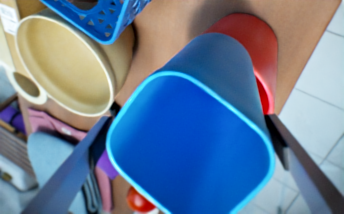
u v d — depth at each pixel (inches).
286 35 13.91
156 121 7.22
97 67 19.98
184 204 6.00
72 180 4.49
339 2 12.18
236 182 5.78
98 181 30.71
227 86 5.47
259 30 13.15
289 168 4.86
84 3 16.79
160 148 6.75
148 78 5.20
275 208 67.75
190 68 5.26
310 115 51.52
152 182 6.05
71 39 19.92
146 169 6.18
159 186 6.06
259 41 12.44
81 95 18.87
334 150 52.71
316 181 3.94
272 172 4.94
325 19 12.74
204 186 6.34
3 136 83.47
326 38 43.75
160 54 18.50
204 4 15.19
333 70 45.65
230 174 6.16
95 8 14.28
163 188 6.07
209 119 8.13
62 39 19.61
